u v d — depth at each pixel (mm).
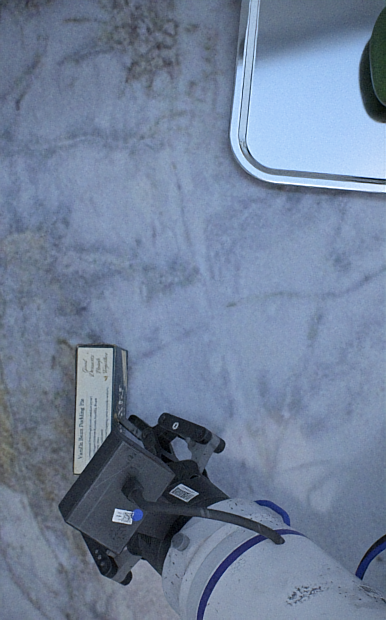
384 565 865
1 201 896
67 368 883
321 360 880
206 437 730
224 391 879
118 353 808
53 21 908
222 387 880
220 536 623
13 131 901
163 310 886
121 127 899
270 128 896
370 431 874
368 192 874
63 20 908
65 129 900
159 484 637
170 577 640
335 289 884
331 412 876
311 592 562
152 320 885
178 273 888
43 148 899
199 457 732
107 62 904
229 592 589
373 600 559
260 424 876
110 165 897
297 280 885
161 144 897
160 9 907
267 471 873
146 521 645
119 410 816
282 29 902
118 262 890
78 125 900
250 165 876
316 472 872
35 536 873
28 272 891
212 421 877
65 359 884
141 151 897
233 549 608
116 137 898
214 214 891
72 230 893
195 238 890
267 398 878
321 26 902
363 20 901
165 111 899
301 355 880
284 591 568
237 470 874
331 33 901
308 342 881
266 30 902
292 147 894
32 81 904
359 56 899
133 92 901
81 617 867
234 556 604
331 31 901
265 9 904
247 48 887
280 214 890
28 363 884
